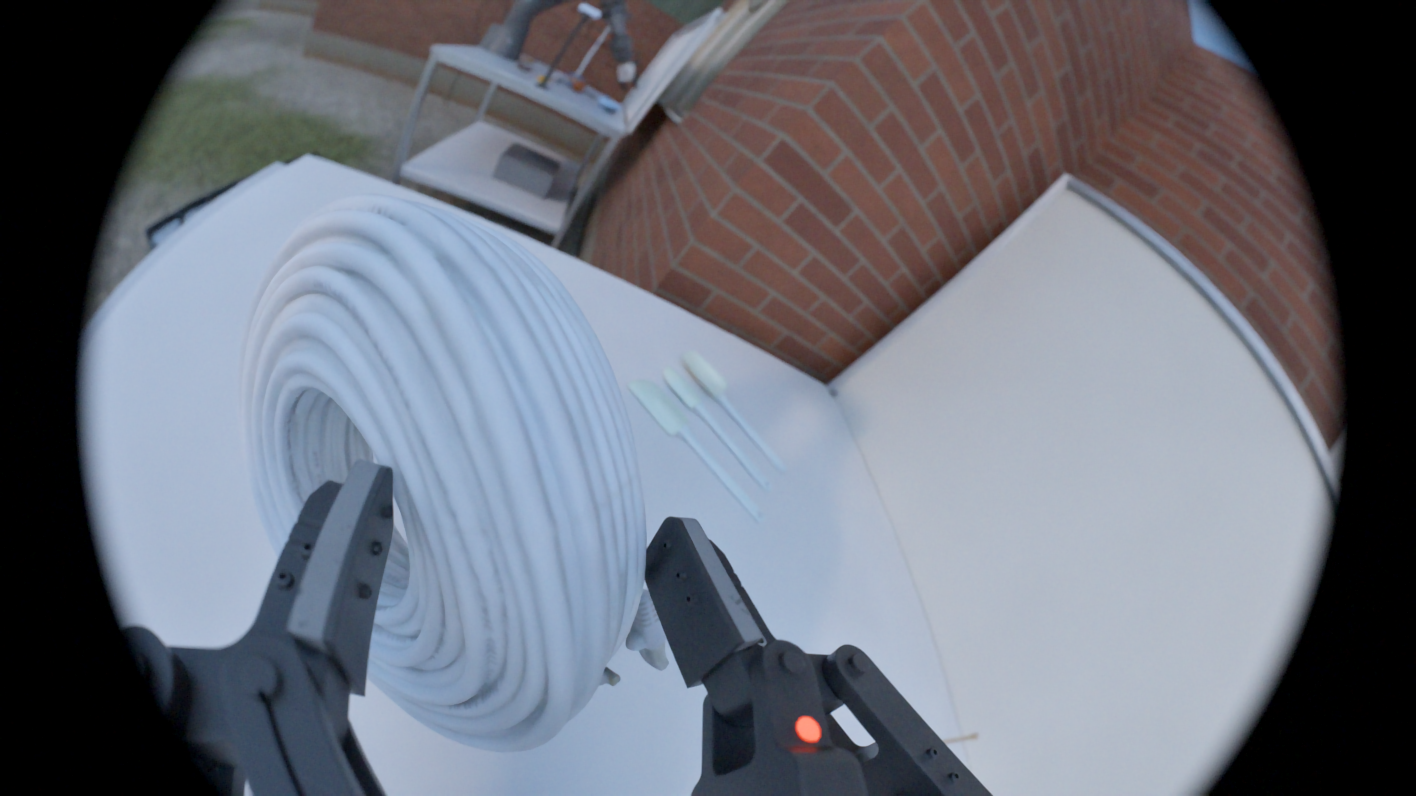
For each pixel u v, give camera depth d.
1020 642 0.414
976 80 0.410
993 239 0.738
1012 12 0.270
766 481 0.515
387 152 1.325
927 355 0.772
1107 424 0.406
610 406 0.076
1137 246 0.365
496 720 0.056
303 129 0.871
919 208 0.655
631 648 0.099
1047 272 0.549
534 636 0.050
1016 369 0.586
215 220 0.117
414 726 0.116
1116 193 0.460
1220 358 0.209
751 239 0.674
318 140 0.947
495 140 1.780
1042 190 0.611
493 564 0.052
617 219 1.325
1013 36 0.313
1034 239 0.579
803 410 0.772
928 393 0.747
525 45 2.074
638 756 0.191
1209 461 0.213
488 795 0.112
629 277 0.904
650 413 0.452
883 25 0.364
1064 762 0.217
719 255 0.692
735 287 0.762
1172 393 0.298
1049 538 0.447
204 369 0.100
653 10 2.093
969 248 0.757
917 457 0.729
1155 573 0.254
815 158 0.552
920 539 0.662
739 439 0.548
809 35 0.556
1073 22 0.231
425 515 0.050
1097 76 0.315
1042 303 0.555
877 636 0.457
